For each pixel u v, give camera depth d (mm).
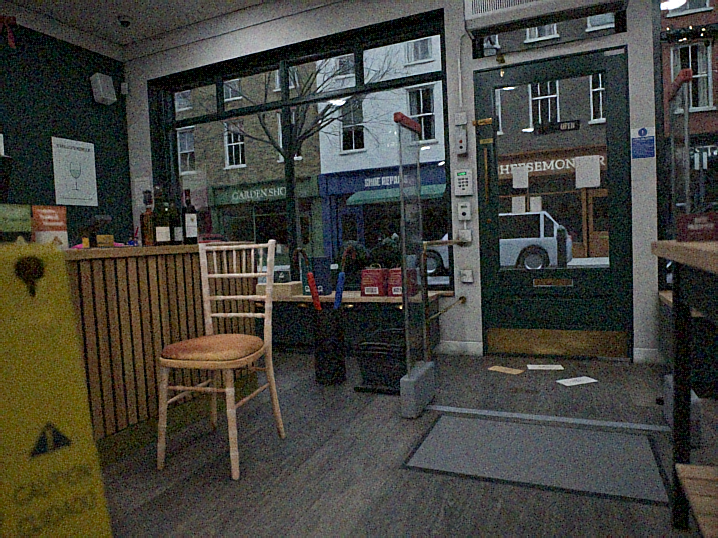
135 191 4975
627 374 2981
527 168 3444
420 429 2293
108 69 4764
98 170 4653
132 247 2157
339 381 3105
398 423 2381
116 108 4848
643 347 3204
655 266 3143
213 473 1935
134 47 4759
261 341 2145
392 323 3608
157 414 2303
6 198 1902
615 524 1463
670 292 3123
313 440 2222
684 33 3026
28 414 682
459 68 3552
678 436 1405
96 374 1992
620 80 3151
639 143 3128
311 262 3939
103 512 758
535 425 2251
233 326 2809
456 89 3586
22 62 3991
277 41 4173
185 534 1522
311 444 2179
